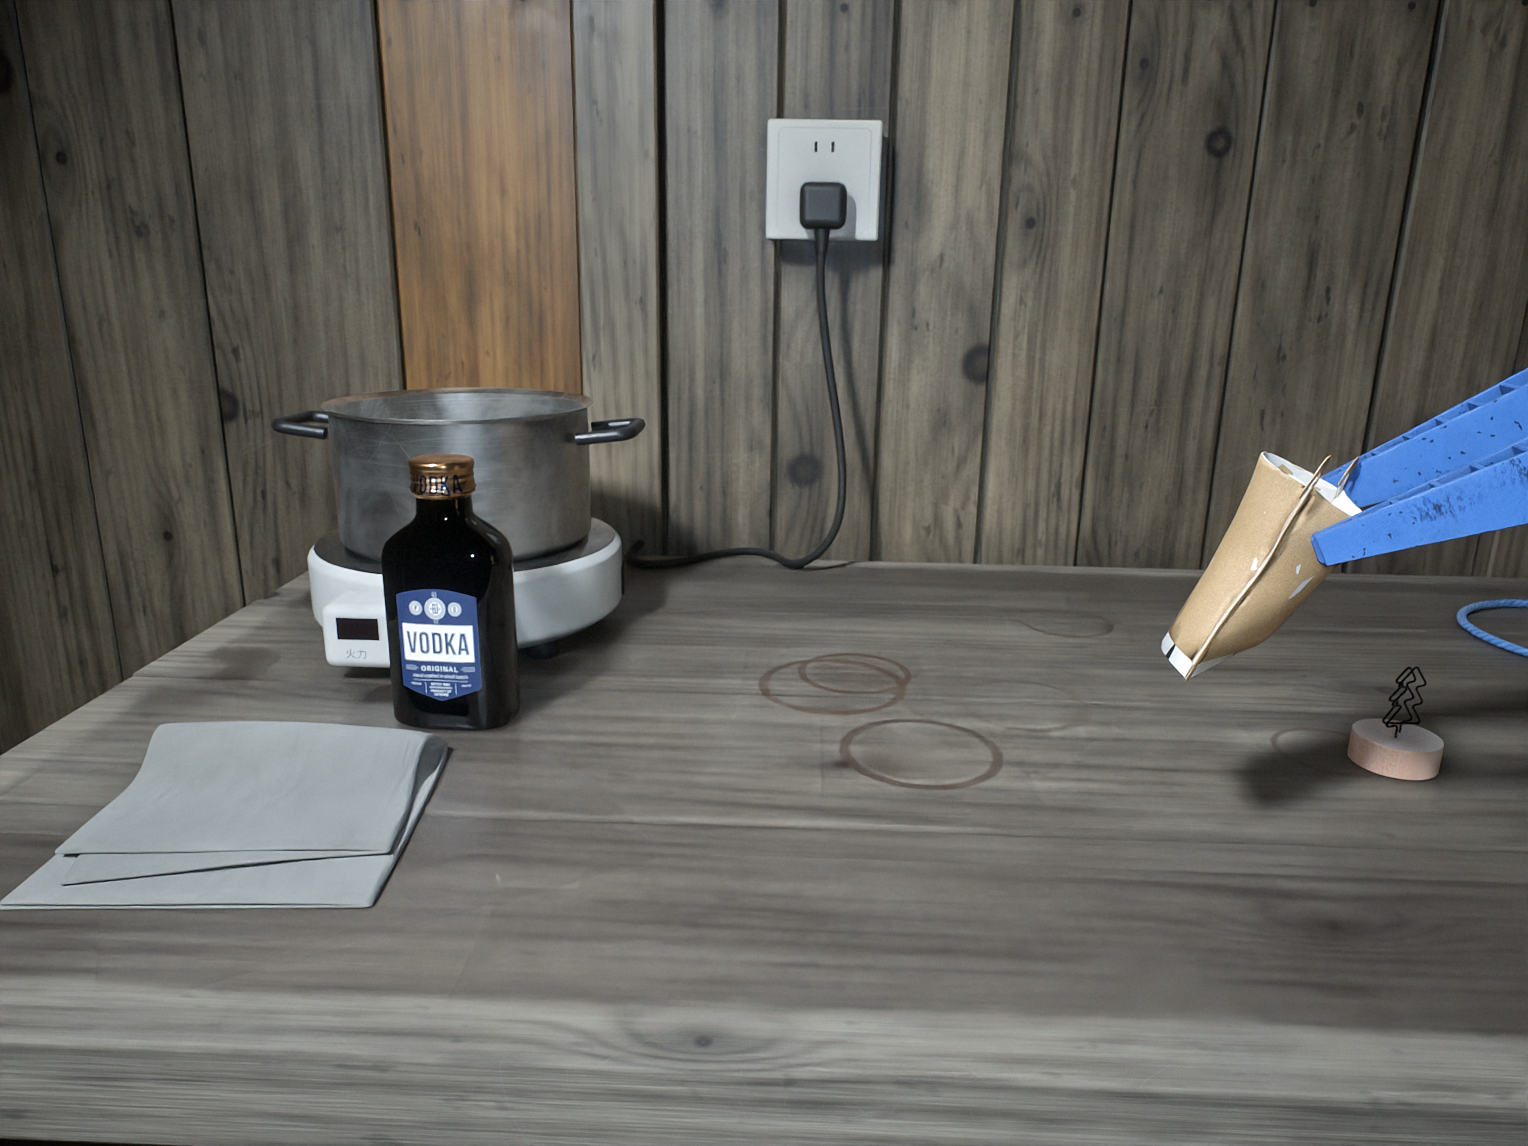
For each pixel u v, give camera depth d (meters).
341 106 0.840
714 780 0.501
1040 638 0.707
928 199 0.845
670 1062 0.324
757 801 0.482
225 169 0.856
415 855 0.433
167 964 0.363
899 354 0.879
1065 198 0.841
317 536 0.938
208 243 0.873
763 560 0.884
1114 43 0.810
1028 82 0.819
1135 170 0.833
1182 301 0.859
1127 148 0.829
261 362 0.898
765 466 0.908
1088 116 0.825
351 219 0.864
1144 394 0.880
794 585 0.813
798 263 0.861
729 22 0.815
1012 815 0.474
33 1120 0.336
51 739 0.532
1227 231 0.843
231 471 0.925
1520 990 0.363
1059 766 0.523
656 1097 0.325
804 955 0.374
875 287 0.864
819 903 0.405
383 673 0.624
